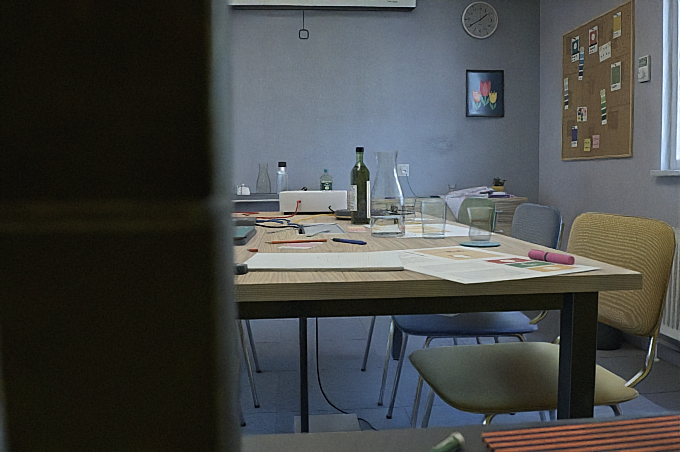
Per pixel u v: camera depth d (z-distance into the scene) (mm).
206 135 146
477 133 4306
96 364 147
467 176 4325
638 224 1319
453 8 4220
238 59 4127
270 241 1492
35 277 144
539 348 1529
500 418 2211
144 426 150
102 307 146
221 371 152
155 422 150
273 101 4170
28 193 143
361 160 4253
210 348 149
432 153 4291
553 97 4093
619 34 3206
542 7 4227
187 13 142
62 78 141
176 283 147
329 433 453
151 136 144
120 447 150
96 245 145
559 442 421
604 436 429
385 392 2503
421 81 4243
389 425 2167
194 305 148
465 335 1777
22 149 142
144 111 143
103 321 147
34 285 145
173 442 151
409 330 1791
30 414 147
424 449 424
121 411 149
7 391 146
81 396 148
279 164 4055
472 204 2580
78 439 148
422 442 435
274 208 4230
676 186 2777
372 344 3230
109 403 148
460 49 4247
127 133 144
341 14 4160
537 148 4351
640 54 3042
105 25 141
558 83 4010
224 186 152
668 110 2875
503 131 4320
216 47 147
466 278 959
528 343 1583
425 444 432
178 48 143
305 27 4147
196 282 148
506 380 1293
